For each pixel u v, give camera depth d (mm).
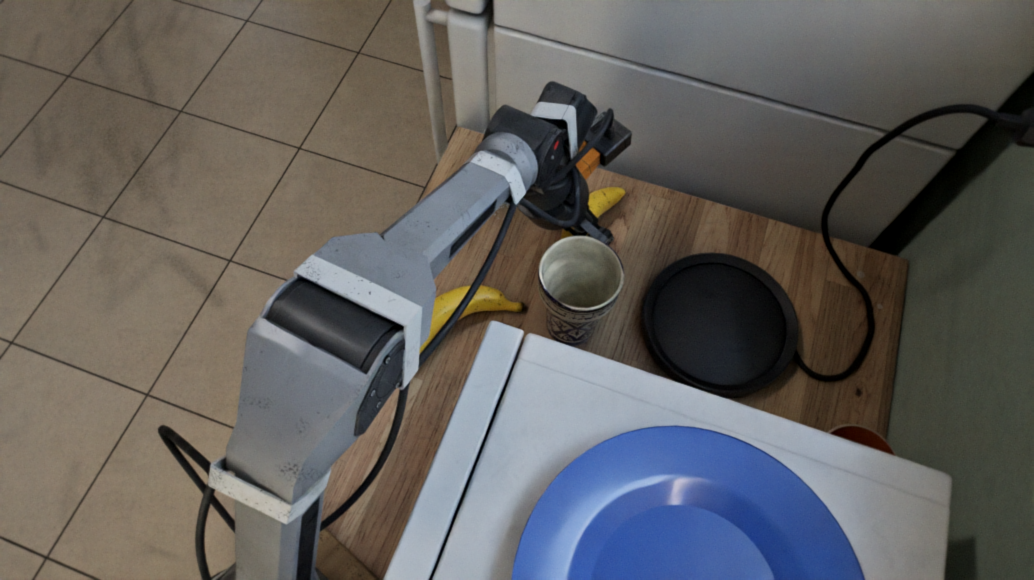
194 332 1818
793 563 459
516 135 589
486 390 525
